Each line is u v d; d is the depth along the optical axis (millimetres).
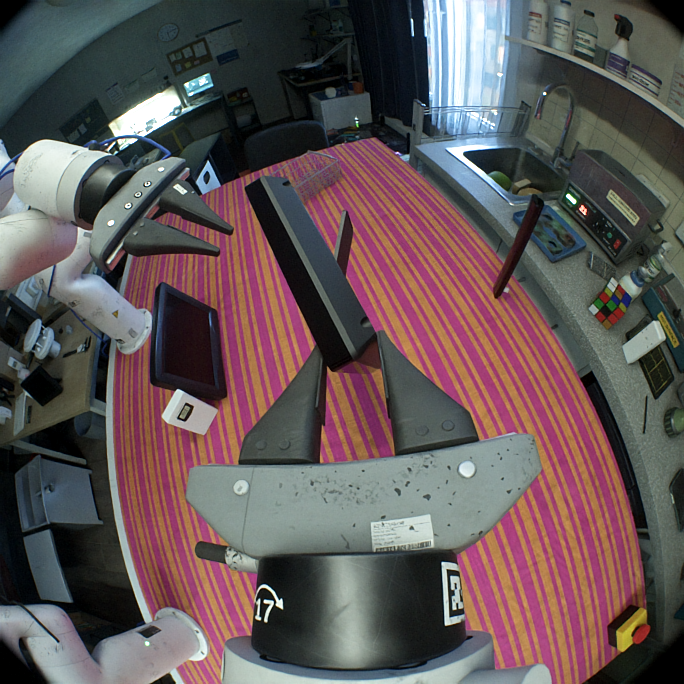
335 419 431
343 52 2027
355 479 79
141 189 178
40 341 752
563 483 315
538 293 622
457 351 453
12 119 1112
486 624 228
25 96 966
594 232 539
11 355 814
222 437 438
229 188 818
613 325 444
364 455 398
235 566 69
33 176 120
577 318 471
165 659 156
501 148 819
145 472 418
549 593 226
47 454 994
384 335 151
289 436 105
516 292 488
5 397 710
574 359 543
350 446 408
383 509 69
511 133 903
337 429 423
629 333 424
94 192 151
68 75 1290
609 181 413
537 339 437
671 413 295
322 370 139
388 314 505
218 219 213
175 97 2499
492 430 383
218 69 2403
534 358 422
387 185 693
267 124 3352
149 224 181
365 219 634
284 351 500
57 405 702
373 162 764
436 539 59
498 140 854
